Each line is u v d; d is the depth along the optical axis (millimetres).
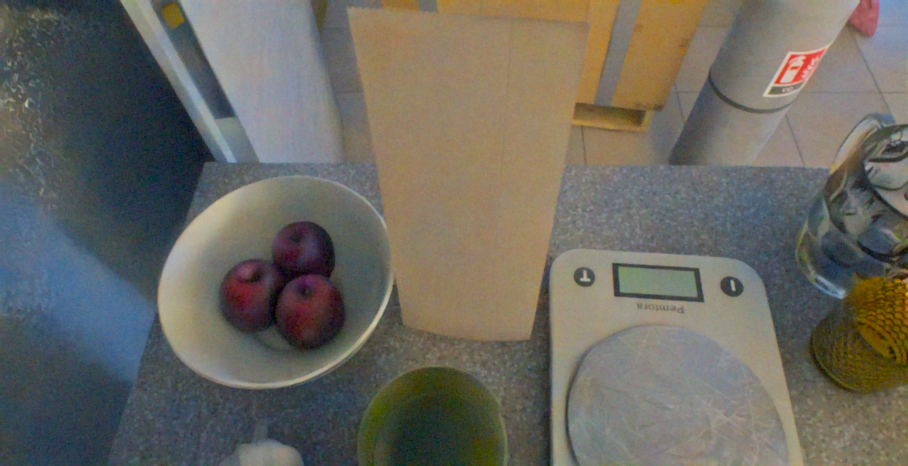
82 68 740
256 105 694
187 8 498
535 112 273
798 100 1770
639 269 461
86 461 759
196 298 446
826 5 1096
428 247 370
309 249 436
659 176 530
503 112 276
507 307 417
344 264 478
